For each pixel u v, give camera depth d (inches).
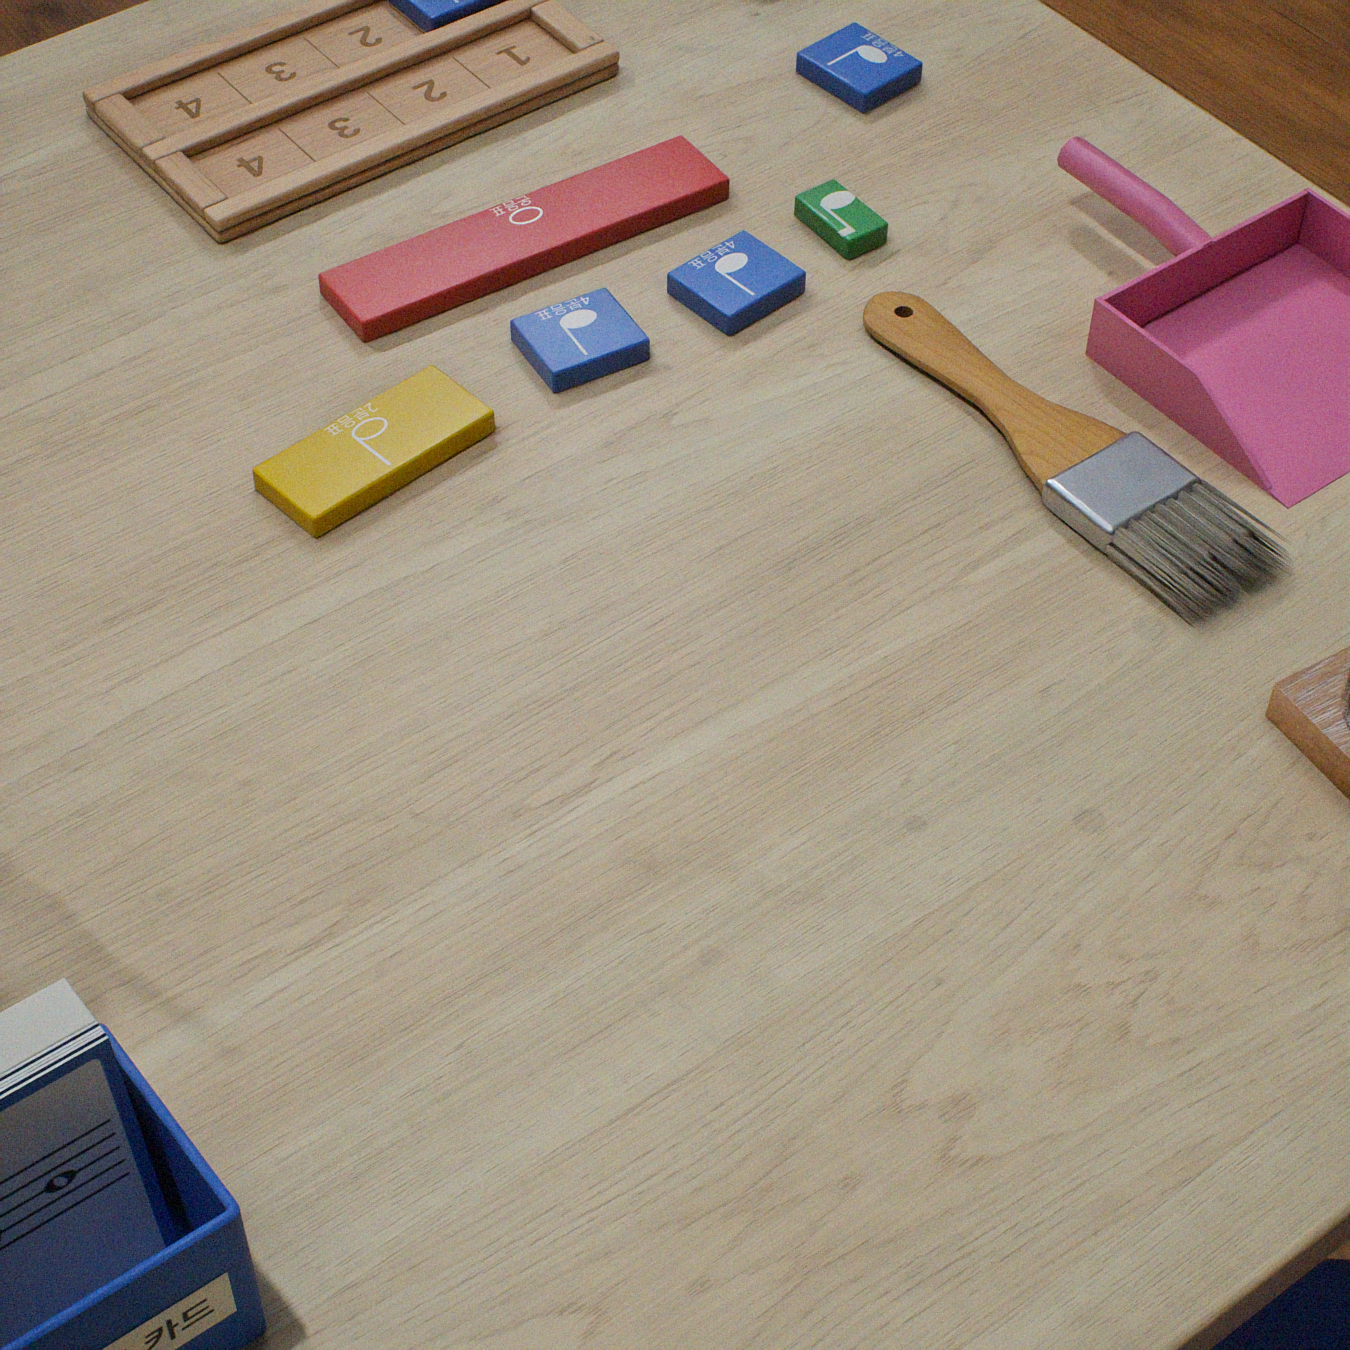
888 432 35.01
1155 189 36.96
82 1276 25.34
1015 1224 26.76
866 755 31.08
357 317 35.84
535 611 32.60
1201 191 38.83
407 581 32.91
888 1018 28.49
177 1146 24.56
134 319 36.31
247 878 29.62
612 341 35.58
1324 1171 27.26
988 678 31.98
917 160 39.20
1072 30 41.68
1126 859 30.07
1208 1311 26.12
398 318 36.09
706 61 40.87
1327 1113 27.75
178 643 32.10
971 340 36.36
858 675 31.97
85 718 31.23
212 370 35.60
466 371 35.69
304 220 37.91
